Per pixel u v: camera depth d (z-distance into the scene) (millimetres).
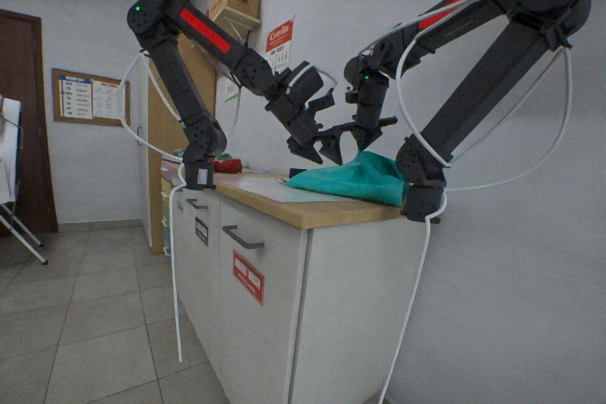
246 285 590
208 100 2046
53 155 2162
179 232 1223
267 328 521
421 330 748
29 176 2082
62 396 783
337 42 936
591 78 404
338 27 923
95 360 965
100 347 1039
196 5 2493
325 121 1030
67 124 2169
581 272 442
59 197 2275
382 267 578
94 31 2091
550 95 460
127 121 2480
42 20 1836
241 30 1481
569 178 450
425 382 740
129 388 871
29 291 1336
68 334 1076
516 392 539
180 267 1280
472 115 323
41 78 1943
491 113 556
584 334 438
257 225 520
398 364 821
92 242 2195
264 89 435
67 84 2077
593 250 426
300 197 531
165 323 1274
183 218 1117
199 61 1912
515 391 541
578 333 447
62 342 1022
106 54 2205
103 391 837
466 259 633
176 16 414
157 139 1886
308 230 408
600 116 401
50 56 1946
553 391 479
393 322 718
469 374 632
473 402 622
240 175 990
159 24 418
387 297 642
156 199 1999
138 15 402
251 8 1352
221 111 1988
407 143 403
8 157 1347
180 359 536
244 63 432
